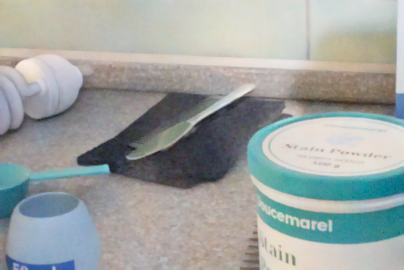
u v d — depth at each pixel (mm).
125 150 900
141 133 937
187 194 841
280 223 588
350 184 557
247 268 714
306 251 583
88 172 823
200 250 749
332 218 569
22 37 1125
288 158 591
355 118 646
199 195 838
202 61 1069
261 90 1047
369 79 1010
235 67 1052
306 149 602
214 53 1067
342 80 1018
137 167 873
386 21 1004
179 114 979
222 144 903
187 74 1064
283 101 1000
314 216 572
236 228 779
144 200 834
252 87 1010
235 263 728
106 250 755
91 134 979
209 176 851
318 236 576
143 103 1054
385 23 1004
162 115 978
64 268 665
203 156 880
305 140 615
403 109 769
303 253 584
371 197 560
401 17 745
